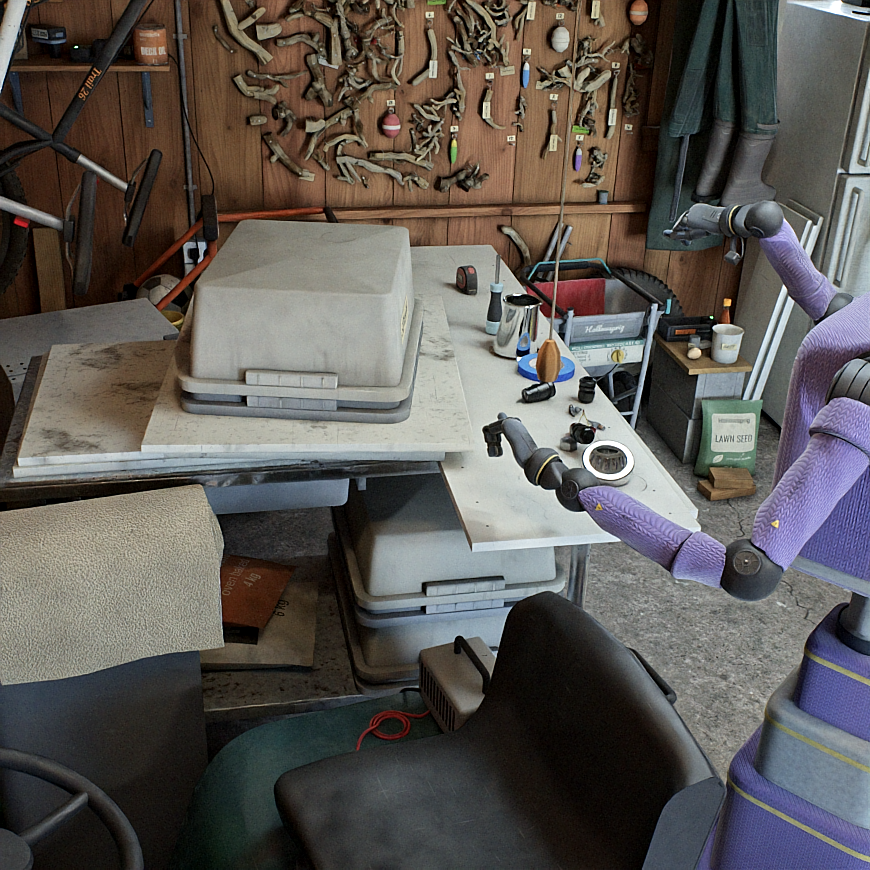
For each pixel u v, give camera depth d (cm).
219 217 406.2
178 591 197.4
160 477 210.0
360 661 245.1
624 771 155.8
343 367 208.7
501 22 414.4
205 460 212.9
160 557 194.4
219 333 207.4
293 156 427.8
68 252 251.3
